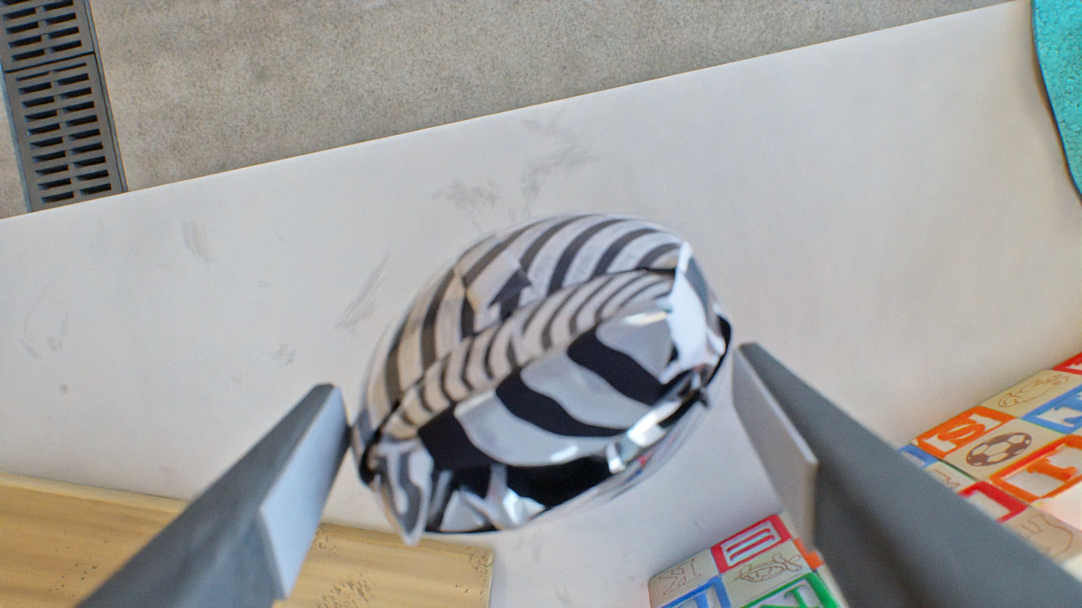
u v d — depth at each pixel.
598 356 0.101
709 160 0.306
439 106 1.061
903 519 0.078
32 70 1.116
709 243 0.308
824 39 1.011
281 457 0.105
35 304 0.335
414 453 0.102
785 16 1.014
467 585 0.309
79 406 0.335
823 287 0.304
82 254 0.332
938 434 0.294
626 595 0.316
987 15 0.295
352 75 1.071
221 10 1.085
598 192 0.311
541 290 0.126
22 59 1.136
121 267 0.331
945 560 0.071
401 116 1.067
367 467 0.115
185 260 0.328
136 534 0.321
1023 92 0.295
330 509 0.326
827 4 1.009
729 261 0.307
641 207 0.310
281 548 0.097
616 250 0.135
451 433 0.099
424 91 1.063
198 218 0.327
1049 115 0.294
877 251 0.302
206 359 0.329
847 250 0.303
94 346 0.334
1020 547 0.072
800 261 0.305
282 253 0.324
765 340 0.307
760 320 0.307
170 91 1.097
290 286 0.324
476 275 0.136
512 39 1.049
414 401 0.111
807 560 0.257
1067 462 0.226
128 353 0.332
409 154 0.318
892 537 0.076
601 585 0.317
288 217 0.323
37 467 0.338
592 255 0.133
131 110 1.103
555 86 1.046
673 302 0.117
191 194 0.327
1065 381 0.276
